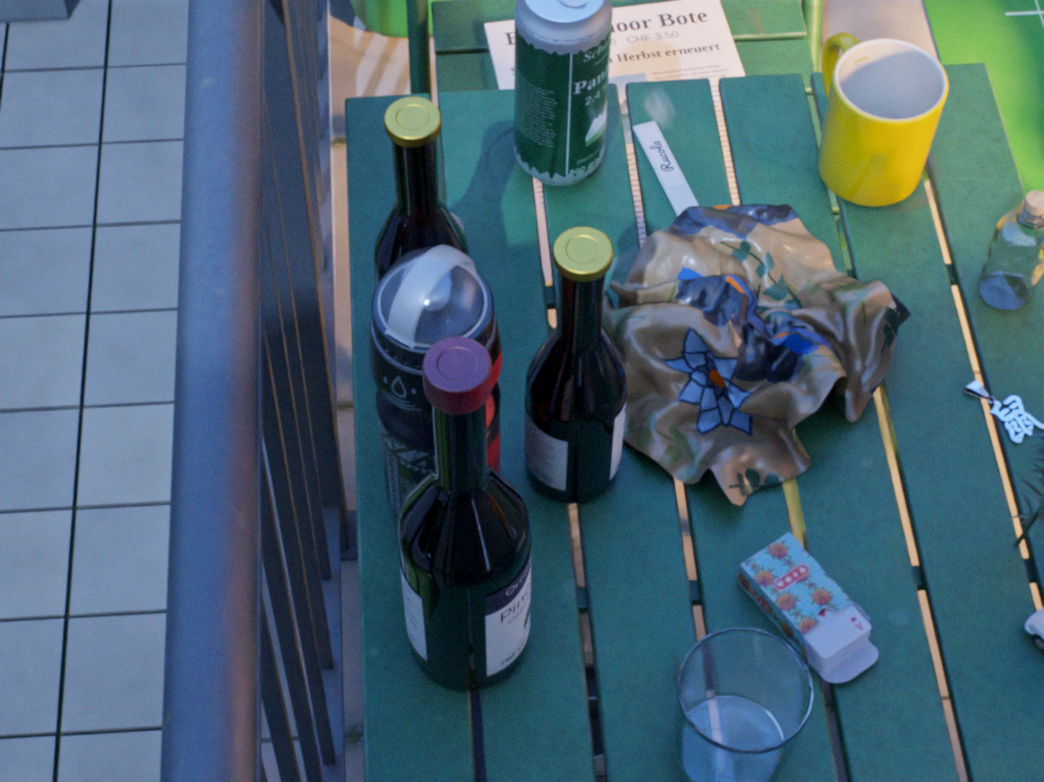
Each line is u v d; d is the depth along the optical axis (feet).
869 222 4.315
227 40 3.356
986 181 4.385
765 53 5.841
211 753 2.570
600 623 3.722
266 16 4.305
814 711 3.612
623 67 5.762
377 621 3.725
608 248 3.313
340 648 5.900
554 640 3.701
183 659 2.659
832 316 4.058
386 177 4.396
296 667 4.352
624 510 3.872
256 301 3.087
